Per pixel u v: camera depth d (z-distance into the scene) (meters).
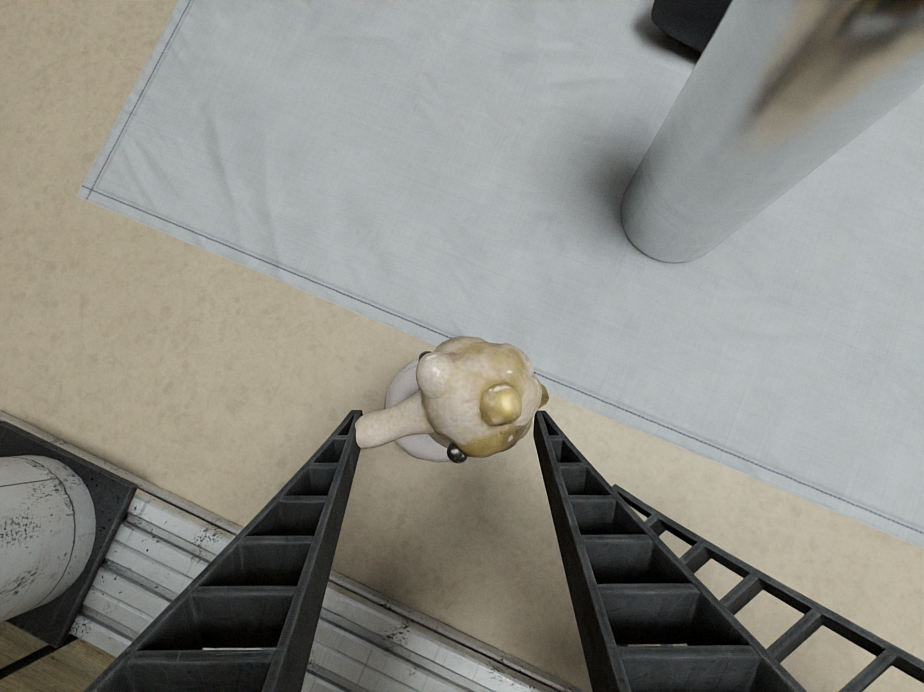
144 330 0.378
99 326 0.381
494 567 0.341
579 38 0.387
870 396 0.339
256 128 0.394
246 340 0.372
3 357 0.382
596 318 0.358
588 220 0.367
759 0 0.171
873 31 0.148
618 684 0.101
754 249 0.357
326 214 0.381
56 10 0.420
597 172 0.372
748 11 0.178
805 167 0.222
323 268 0.375
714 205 0.265
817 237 0.355
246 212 0.385
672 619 0.125
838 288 0.350
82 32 0.416
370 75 0.393
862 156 0.361
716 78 0.206
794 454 0.338
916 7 0.139
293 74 0.398
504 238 0.370
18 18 0.421
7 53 0.418
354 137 0.387
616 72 0.381
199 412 0.367
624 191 0.369
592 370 0.353
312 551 0.131
